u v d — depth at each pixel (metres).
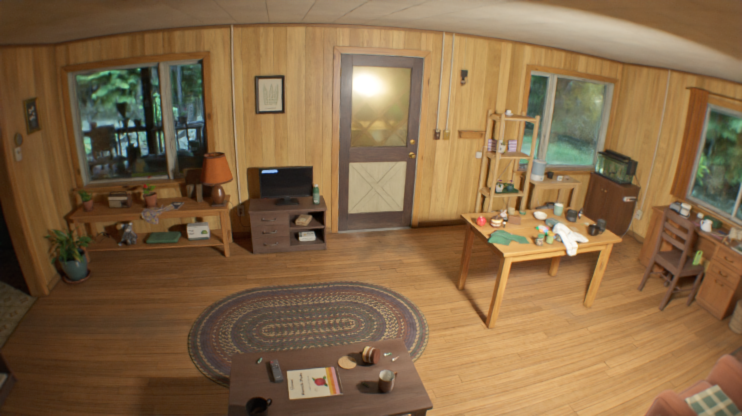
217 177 3.545
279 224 3.914
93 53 3.203
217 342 2.699
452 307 3.249
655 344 2.643
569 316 3.091
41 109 2.950
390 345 2.187
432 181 4.586
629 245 4.416
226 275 3.587
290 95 3.856
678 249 3.513
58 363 2.236
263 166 4.086
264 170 3.869
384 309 3.199
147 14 2.221
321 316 3.081
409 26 3.637
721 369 1.626
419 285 3.567
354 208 4.516
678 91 3.687
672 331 2.772
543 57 4.252
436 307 3.248
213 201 3.804
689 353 2.476
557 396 2.259
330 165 4.244
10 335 2.367
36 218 2.902
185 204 3.762
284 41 3.627
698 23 1.175
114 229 3.959
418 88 4.110
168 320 2.887
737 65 1.851
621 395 2.192
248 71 3.667
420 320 3.068
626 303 3.229
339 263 3.905
